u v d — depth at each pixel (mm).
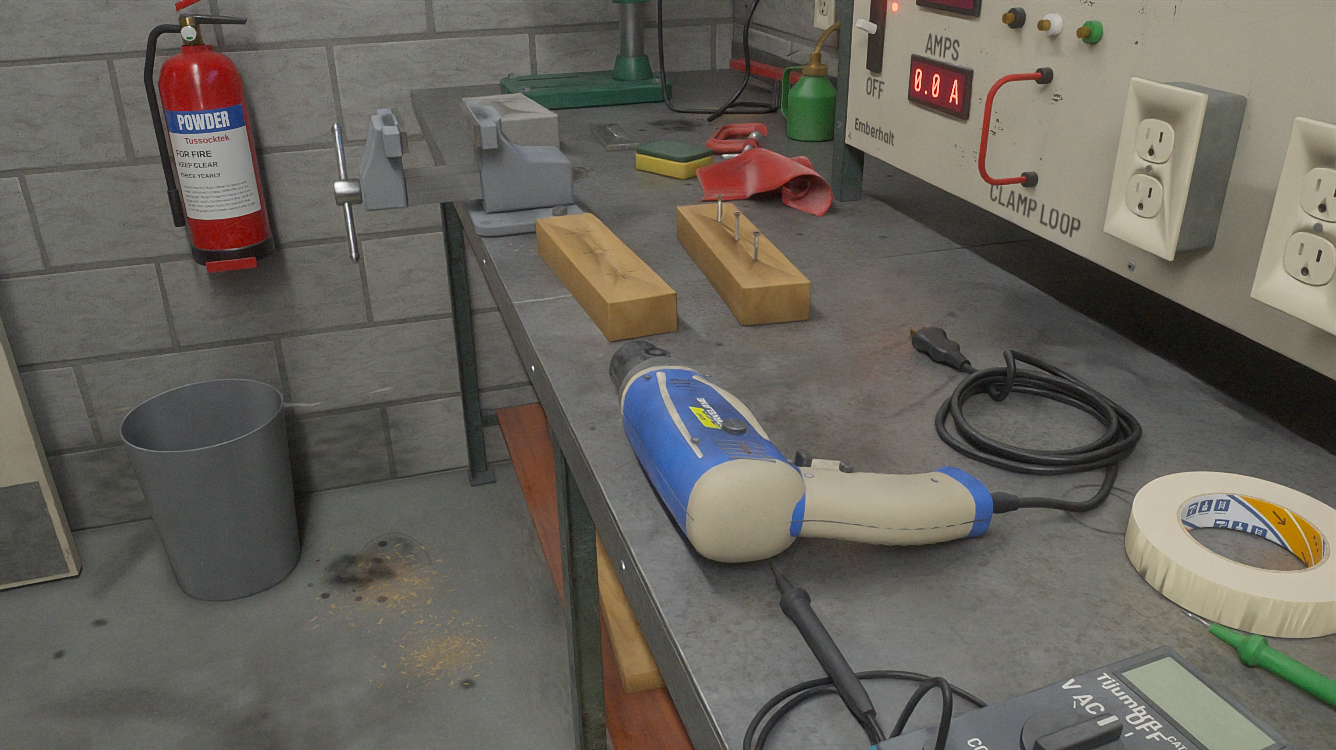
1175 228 675
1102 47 775
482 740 1633
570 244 993
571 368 824
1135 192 704
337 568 2052
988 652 513
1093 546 594
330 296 2134
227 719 1675
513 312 956
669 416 614
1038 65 851
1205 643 516
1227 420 732
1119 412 730
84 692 1731
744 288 882
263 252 1910
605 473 676
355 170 2040
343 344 2188
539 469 2041
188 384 2019
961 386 739
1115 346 852
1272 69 632
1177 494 598
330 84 1957
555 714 1684
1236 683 489
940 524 571
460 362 2248
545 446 2125
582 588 1122
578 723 1162
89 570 2050
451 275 2156
